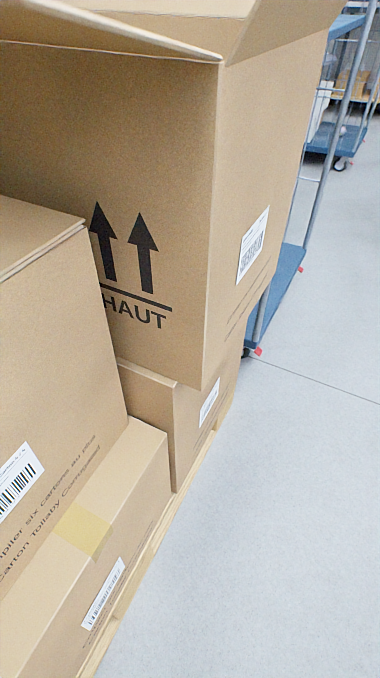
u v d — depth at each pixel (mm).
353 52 3852
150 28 585
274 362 1357
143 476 601
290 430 1152
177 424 648
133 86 297
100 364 490
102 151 351
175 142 310
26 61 329
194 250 376
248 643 783
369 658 769
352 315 1553
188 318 450
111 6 598
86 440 526
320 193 1446
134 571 755
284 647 779
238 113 313
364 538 931
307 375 1313
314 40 442
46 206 440
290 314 1554
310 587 855
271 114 390
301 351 1399
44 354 378
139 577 819
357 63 1147
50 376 399
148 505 689
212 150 300
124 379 609
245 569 879
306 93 491
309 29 393
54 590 478
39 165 402
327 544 920
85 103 327
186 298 429
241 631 797
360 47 1119
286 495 1006
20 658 431
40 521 487
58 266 354
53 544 516
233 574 872
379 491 1017
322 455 1092
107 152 349
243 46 261
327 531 942
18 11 138
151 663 759
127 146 335
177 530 939
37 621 455
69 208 423
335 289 1683
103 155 354
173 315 460
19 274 315
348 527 949
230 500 995
